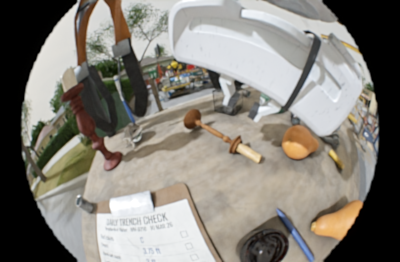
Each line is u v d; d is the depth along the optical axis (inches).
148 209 4.66
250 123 10.63
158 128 12.85
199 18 2.05
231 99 4.56
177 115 14.98
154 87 58.54
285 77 2.10
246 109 13.37
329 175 3.08
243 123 10.83
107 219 3.46
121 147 10.73
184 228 3.79
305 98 2.01
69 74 2.56
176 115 15.04
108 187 6.03
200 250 2.66
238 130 10.01
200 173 6.87
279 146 7.26
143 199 5.05
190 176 6.78
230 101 4.69
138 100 11.04
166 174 7.13
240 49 2.35
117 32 5.10
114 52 6.35
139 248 2.39
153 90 59.20
